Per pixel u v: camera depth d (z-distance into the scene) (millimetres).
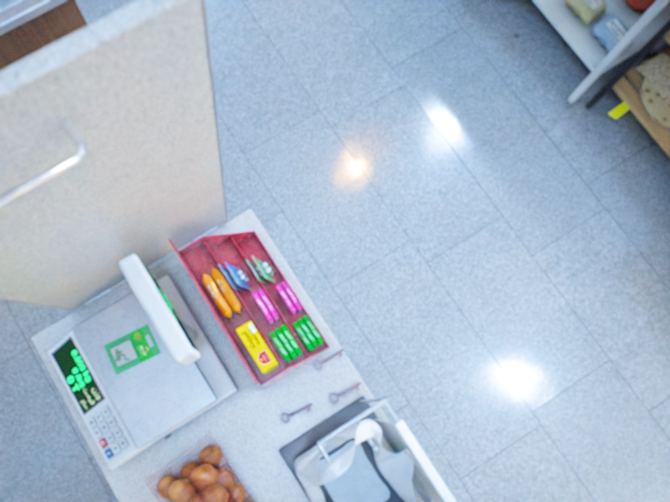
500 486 2068
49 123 483
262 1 2491
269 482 1189
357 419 870
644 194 2303
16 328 2188
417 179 2316
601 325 2191
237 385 1230
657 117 2185
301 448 1191
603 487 2067
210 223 1233
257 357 1026
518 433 2106
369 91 2399
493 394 2136
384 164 2330
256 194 2302
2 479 2072
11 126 455
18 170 528
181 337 829
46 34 1545
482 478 2073
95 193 691
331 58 2432
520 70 2420
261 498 1182
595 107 2384
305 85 2405
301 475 1002
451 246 2257
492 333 2184
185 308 1187
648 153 2341
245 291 1195
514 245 2258
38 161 534
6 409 2125
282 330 1132
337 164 2330
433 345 2175
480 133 2359
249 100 2391
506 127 2365
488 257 2247
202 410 1145
